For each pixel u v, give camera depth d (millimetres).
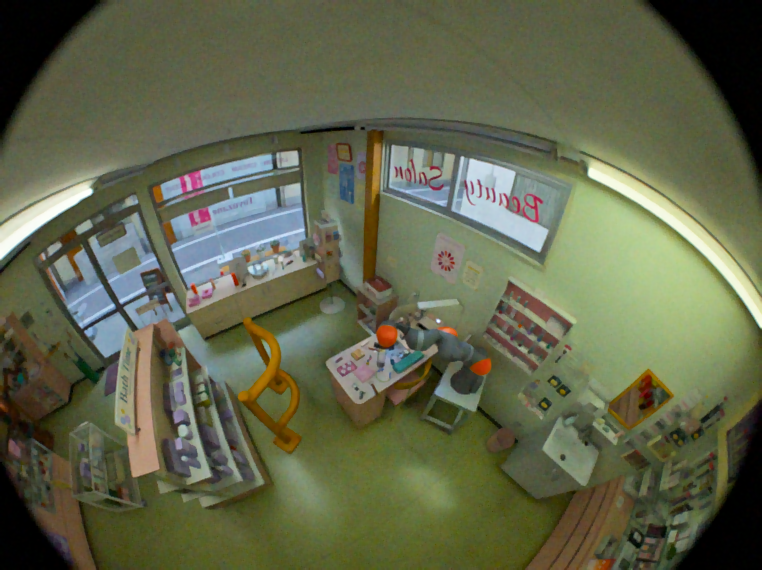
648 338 687
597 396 1047
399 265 2507
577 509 951
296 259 3391
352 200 2744
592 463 949
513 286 1484
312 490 1559
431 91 365
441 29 104
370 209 2354
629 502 514
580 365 1165
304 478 1642
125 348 876
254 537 1082
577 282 1068
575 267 1053
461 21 83
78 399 1325
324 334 3056
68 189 253
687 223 218
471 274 1776
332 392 2402
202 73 143
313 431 2031
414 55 180
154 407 944
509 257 1439
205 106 309
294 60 189
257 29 89
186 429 985
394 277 2666
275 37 113
